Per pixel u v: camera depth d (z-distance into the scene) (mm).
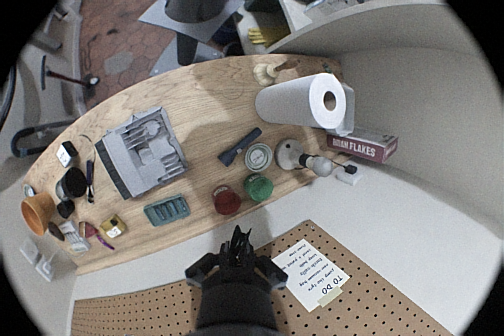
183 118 366
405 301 107
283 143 498
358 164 592
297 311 187
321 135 589
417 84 242
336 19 169
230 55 1032
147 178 348
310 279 239
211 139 421
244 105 421
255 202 520
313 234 337
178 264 358
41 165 159
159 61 819
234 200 503
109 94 741
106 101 247
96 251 347
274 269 177
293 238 344
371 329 101
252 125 455
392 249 232
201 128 397
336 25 197
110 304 189
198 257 374
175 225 468
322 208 435
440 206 229
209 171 454
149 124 310
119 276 309
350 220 360
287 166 530
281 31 532
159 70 855
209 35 384
